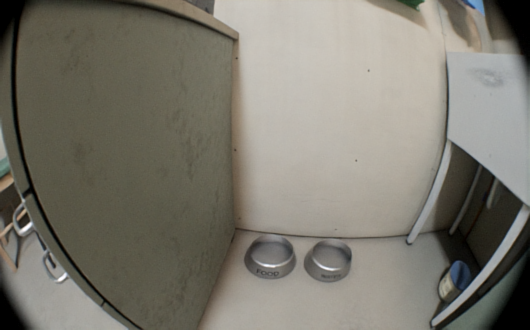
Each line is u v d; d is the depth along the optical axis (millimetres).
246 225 824
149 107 234
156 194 272
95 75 125
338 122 598
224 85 517
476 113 254
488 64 132
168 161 301
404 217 688
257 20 506
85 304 295
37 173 67
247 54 560
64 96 90
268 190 737
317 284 576
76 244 108
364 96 547
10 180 230
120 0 105
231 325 427
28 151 55
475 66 197
